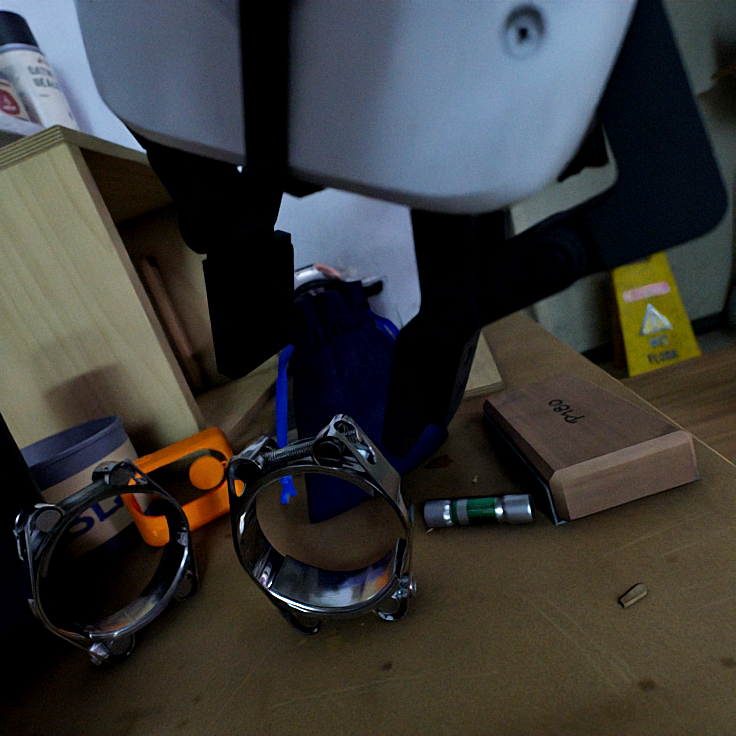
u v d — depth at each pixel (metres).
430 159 0.066
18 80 0.602
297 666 0.180
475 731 0.135
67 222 0.387
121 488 0.223
